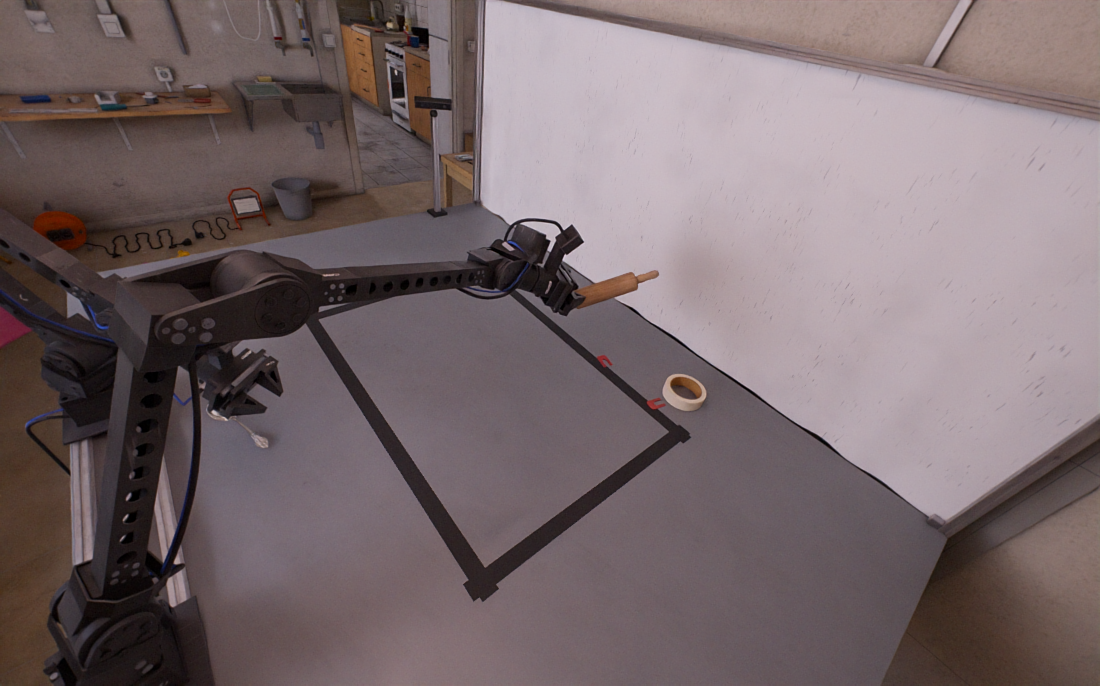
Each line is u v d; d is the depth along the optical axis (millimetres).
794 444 1007
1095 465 770
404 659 613
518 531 774
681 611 702
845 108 786
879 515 885
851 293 876
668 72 1019
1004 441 763
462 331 1185
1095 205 604
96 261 2568
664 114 1060
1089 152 596
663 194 1146
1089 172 600
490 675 610
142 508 431
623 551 767
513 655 631
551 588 707
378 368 1042
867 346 888
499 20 1402
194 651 573
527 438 933
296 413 915
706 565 765
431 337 1151
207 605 635
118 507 411
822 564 791
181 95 2619
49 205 2513
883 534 852
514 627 658
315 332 1114
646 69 1064
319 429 891
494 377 1063
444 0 3683
